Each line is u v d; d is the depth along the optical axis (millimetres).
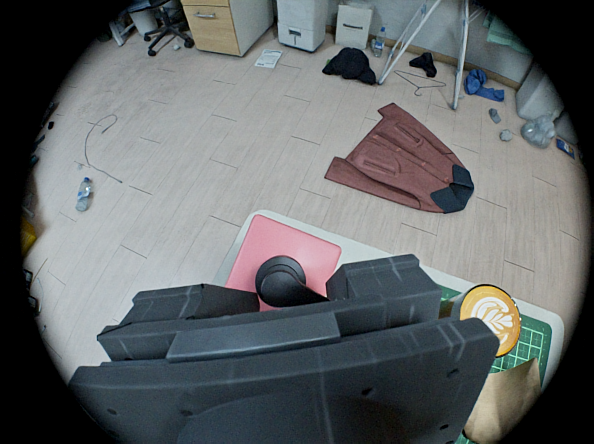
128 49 1918
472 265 1144
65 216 1259
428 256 1164
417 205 1243
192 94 1618
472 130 1485
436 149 1396
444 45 1664
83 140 1485
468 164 1378
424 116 1524
